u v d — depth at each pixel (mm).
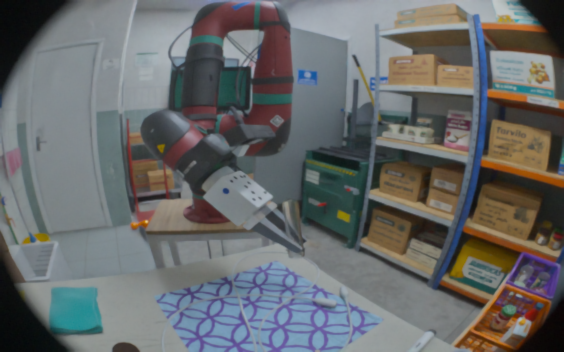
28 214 1526
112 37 1659
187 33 3075
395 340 298
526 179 1292
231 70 750
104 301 331
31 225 1539
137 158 3241
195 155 413
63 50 1431
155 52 2934
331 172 2087
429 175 1650
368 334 319
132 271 1540
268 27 577
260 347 293
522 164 1005
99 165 1981
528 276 798
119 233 2061
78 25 1398
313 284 453
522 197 1020
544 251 856
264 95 663
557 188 1086
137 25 2630
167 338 285
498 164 1085
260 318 358
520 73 887
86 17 1406
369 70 2251
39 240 1355
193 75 546
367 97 2345
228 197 412
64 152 1759
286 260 543
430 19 1217
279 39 593
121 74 1948
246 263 524
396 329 323
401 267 1767
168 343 274
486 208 1215
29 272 1031
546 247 888
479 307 1174
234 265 508
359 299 410
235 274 480
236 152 420
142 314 326
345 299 401
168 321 319
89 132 1860
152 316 327
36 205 1650
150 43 2851
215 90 576
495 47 1217
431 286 1480
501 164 1071
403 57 1481
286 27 586
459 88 1185
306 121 2373
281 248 594
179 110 783
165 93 3235
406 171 1664
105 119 1902
